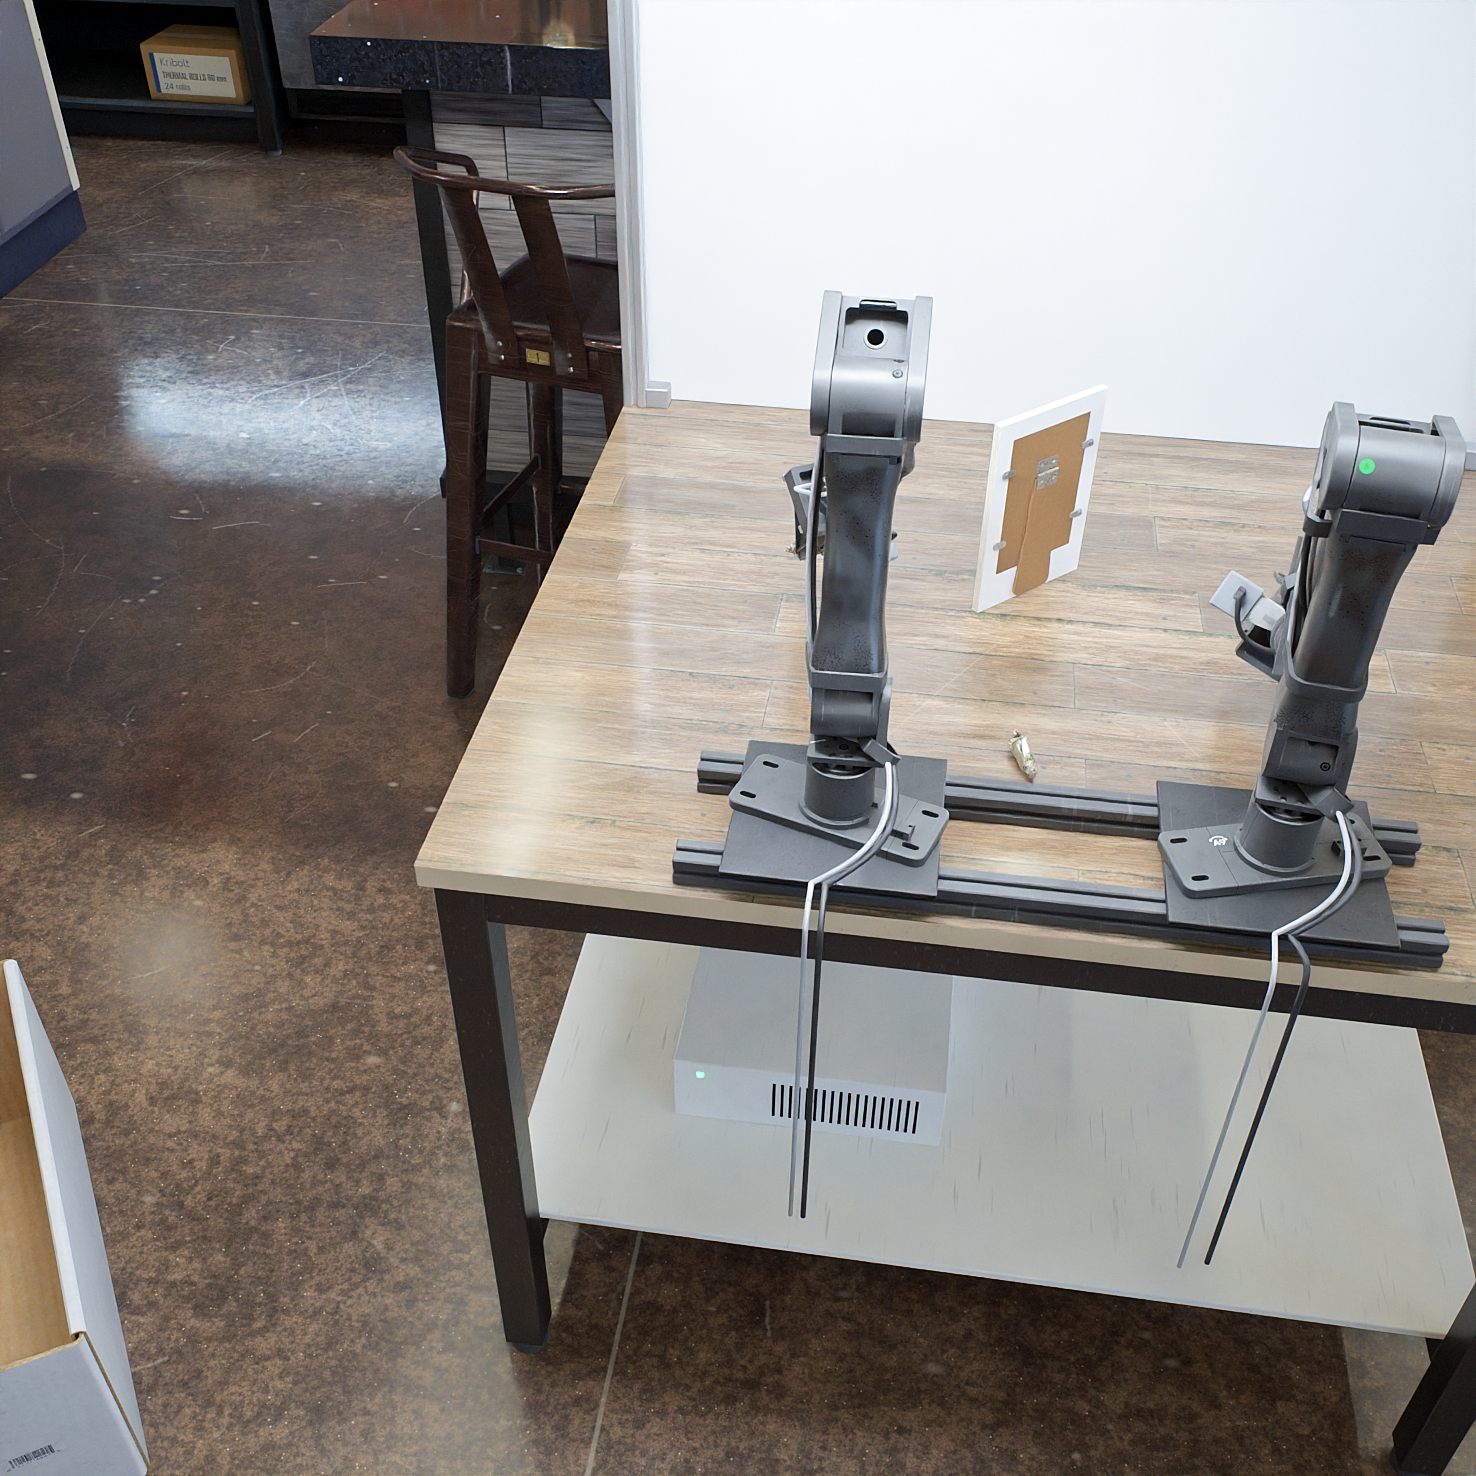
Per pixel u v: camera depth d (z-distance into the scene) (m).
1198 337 1.959
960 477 1.963
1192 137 1.811
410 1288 2.013
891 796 1.416
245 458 3.701
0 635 3.132
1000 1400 1.902
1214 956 1.332
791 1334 1.967
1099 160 1.843
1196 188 1.847
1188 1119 1.938
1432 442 1.104
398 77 2.650
